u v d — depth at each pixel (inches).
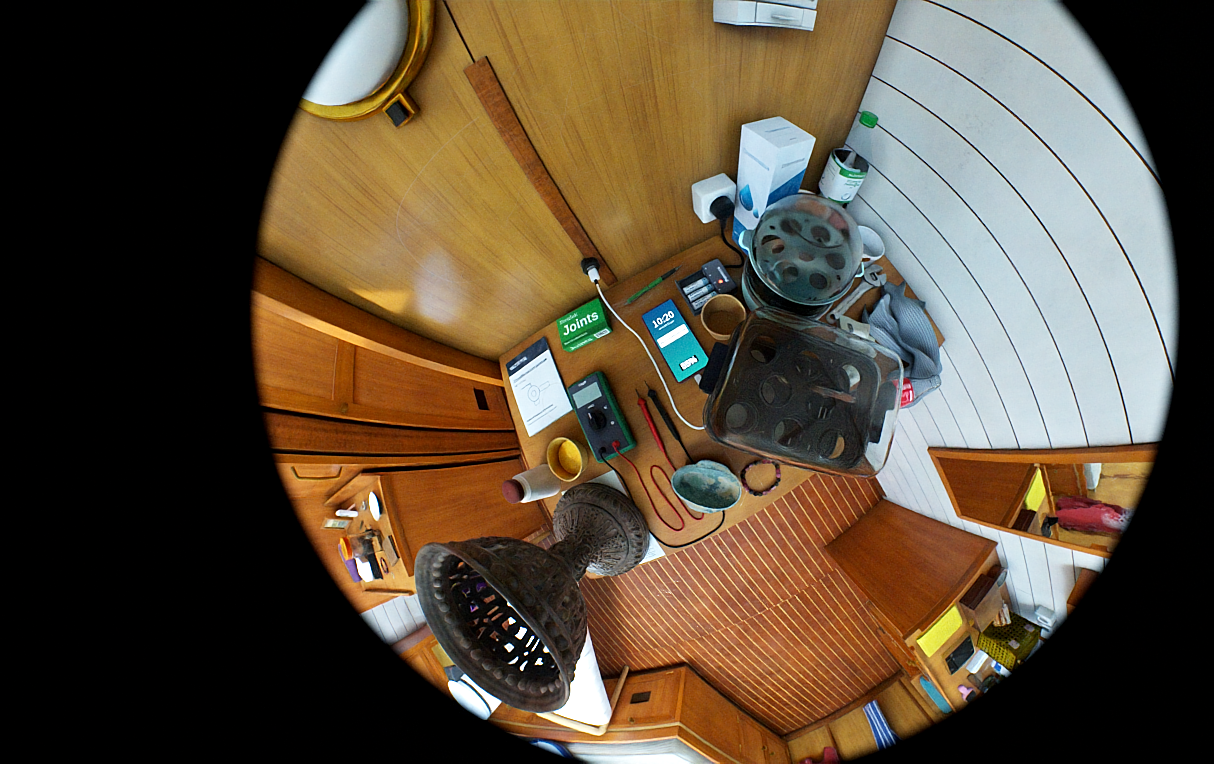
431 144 4.20
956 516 18.71
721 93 9.74
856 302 18.46
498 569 3.29
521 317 15.11
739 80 9.38
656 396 15.57
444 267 8.22
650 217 15.09
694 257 19.94
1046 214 5.69
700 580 33.77
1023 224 7.41
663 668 21.08
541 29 3.74
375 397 13.92
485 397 40.96
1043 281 7.14
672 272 19.08
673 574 34.25
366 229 3.72
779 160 10.97
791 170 12.20
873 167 16.60
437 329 10.22
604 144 9.33
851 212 21.65
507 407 46.72
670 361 16.41
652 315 17.65
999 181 7.81
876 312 17.10
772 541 37.39
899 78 9.68
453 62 2.73
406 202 4.76
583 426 13.86
